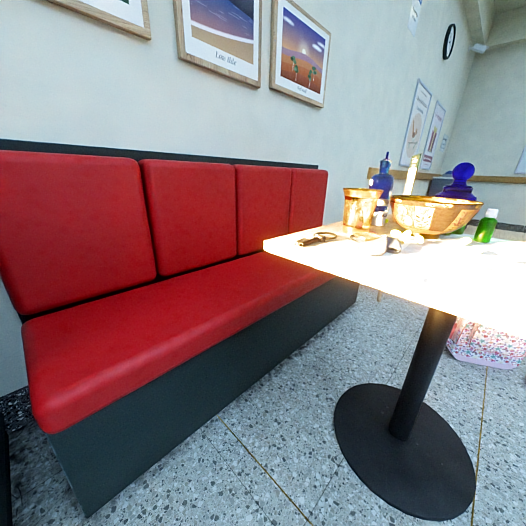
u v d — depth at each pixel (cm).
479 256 49.3
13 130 63.3
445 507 65.4
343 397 96.5
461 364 117.9
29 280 65.3
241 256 135.5
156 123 87.3
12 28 58.7
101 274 77.7
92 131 75.0
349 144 190.4
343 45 150.8
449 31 274.1
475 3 289.2
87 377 50.0
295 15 115.1
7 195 58.0
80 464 55.9
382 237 52.0
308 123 147.7
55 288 70.0
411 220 58.4
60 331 63.0
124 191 75.7
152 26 78.4
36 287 66.8
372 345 128.6
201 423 83.9
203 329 67.7
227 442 80.2
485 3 311.9
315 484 70.3
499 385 106.7
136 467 68.3
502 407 96.4
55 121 68.5
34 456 74.2
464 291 33.7
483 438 84.6
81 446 54.8
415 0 201.0
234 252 117.5
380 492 68.1
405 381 75.0
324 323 140.2
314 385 103.0
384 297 179.9
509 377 111.3
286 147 139.7
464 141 439.2
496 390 104.1
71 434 52.4
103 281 78.7
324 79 143.3
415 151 315.6
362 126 197.3
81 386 48.4
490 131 413.4
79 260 72.3
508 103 391.5
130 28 72.8
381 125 222.5
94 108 73.8
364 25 160.6
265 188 120.4
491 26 374.4
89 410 49.8
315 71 135.8
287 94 127.0
